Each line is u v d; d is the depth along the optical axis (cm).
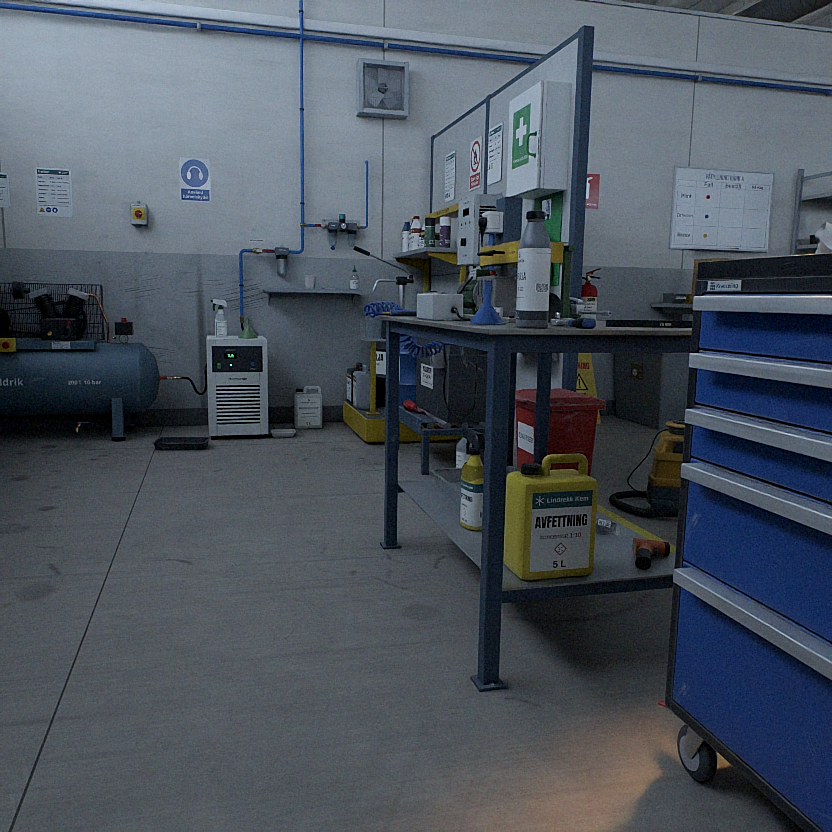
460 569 252.1
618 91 562.0
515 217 277.1
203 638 198.1
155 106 484.8
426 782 140.6
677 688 139.8
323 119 512.1
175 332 509.2
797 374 104.6
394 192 531.8
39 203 476.4
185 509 317.1
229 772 142.6
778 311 107.8
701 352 130.6
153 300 502.5
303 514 312.8
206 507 320.6
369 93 506.5
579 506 176.7
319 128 512.3
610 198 573.6
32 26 460.8
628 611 220.1
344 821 129.8
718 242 601.4
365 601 224.1
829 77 600.5
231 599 223.9
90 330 495.6
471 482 213.4
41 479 363.8
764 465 116.2
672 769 145.8
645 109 569.6
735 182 597.0
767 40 586.3
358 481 370.7
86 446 444.2
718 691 128.3
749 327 118.7
